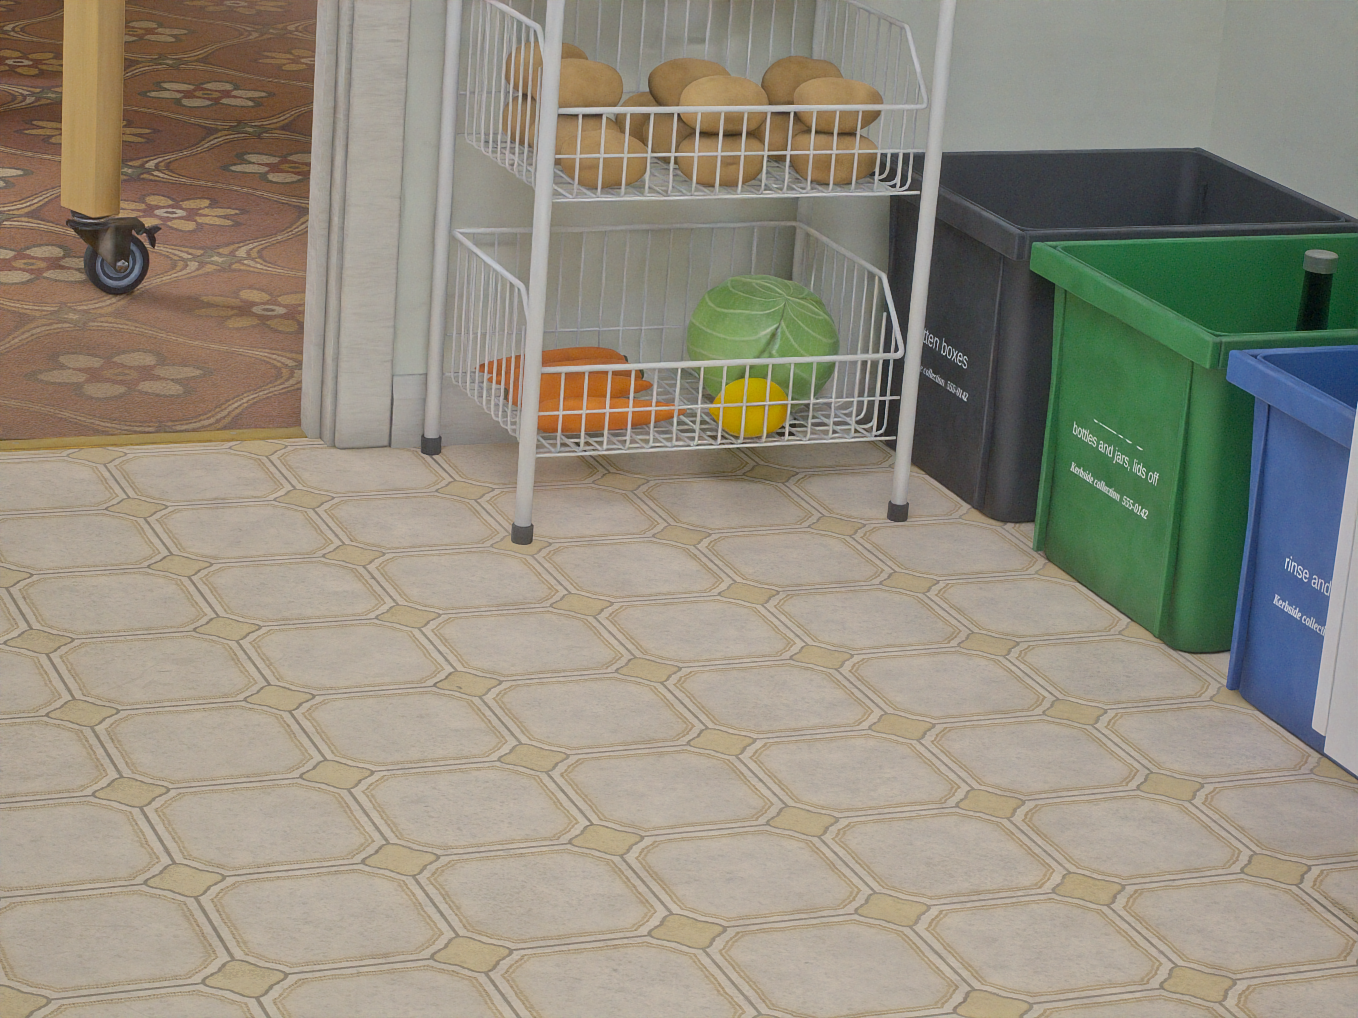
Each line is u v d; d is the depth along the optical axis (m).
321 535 3.343
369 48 3.469
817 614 3.236
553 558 3.330
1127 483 3.259
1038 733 2.995
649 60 3.601
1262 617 3.057
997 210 3.744
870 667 3.116
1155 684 3.128
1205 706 3.085
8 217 4.399
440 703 2.959
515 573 3.282
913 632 3.209
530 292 3.286
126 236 4.070
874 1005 2.478
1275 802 2.888
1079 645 3.209
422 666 3.037
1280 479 3.005
